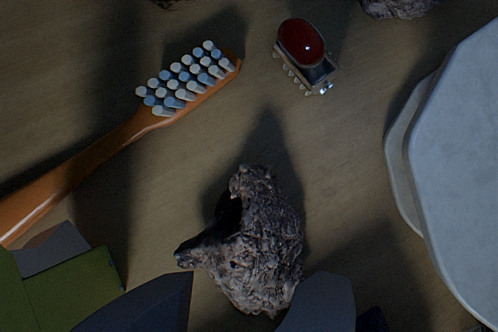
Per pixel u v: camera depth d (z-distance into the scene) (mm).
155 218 253
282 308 237
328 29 314
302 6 315
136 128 255
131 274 242
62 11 277
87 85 267
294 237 248
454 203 156
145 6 290
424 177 156
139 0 290
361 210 280
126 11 286
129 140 253
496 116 170
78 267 213
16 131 251
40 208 231
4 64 261
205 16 297
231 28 298
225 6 302
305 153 283
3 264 173
